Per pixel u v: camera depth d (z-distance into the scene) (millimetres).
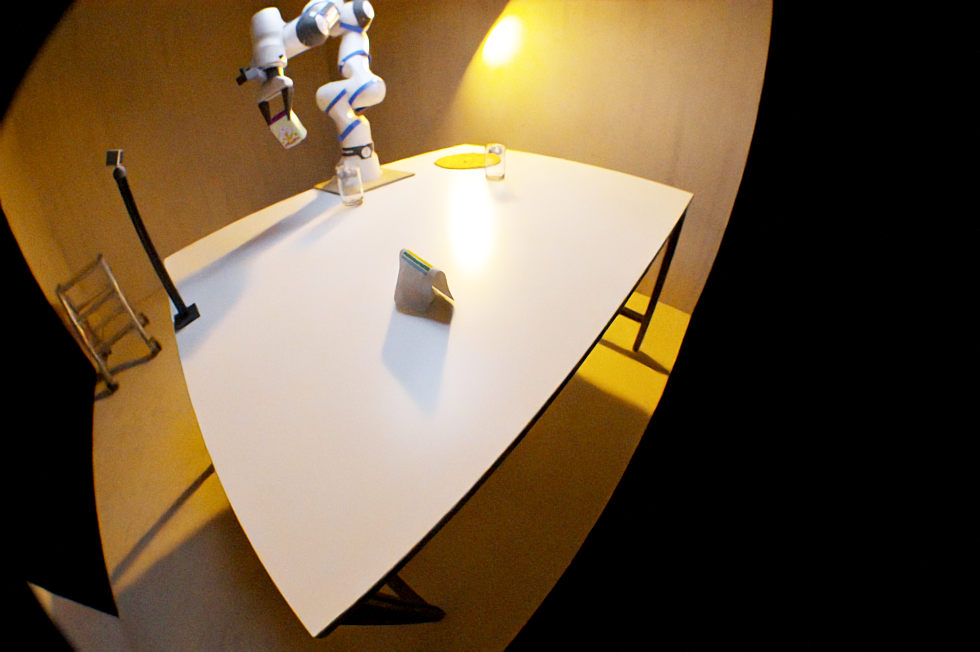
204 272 675
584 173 1199
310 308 538
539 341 469
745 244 613
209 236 876
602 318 507
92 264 1189
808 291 191
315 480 304
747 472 177
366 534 265
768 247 378
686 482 313
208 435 331
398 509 287
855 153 128
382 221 825
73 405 971
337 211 913
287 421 360
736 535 141
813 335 160
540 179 1106
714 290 986
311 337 480
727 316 551
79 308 1202
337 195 1045
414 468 323
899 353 66
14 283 632
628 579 281
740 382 300
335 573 232
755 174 734
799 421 138
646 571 249
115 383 1308
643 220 832
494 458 332
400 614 377
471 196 955
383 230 778
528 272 612
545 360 440
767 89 737
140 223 375
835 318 134
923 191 55
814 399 130
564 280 591
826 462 94
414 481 311
